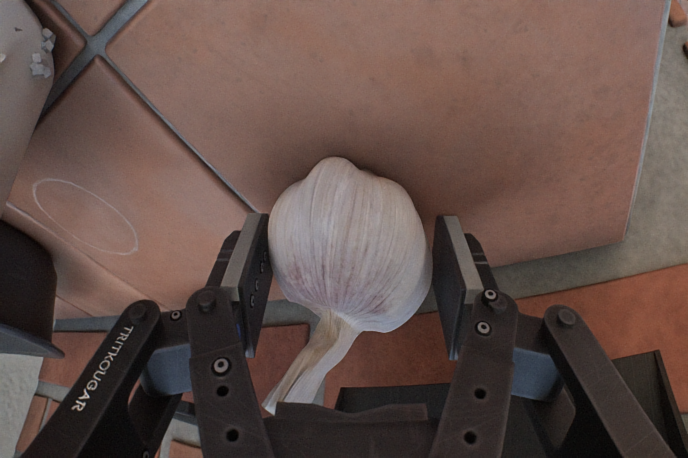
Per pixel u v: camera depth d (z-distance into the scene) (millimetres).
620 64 87
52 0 84
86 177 147
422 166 129
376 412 75
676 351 130
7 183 76
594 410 70
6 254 183
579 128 107
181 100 111
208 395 67
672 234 150
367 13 87
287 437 68
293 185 121
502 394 69
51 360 378
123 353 78
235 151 129
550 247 162
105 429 66
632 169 117
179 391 94
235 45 96
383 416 74
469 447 61
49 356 224
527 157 120
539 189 132
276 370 222
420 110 110
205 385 69
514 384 96
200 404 65
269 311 247
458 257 114
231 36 93
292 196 116
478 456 59
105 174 145
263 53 98
